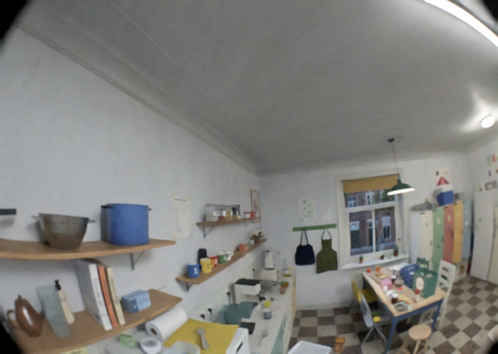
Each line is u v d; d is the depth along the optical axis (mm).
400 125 1520
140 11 407
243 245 1991
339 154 2587
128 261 724
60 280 330
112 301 422
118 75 683
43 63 235
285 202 3260
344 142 2090
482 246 1138
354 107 1288
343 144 2161
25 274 167
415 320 1346
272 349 981
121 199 756
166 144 1142
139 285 746
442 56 478
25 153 252
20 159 228
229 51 759
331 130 1750
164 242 746
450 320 810
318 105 1295
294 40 695
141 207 657
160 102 1036
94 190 603
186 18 520
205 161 1645
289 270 2856
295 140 2011
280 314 1477
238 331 705
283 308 1597
